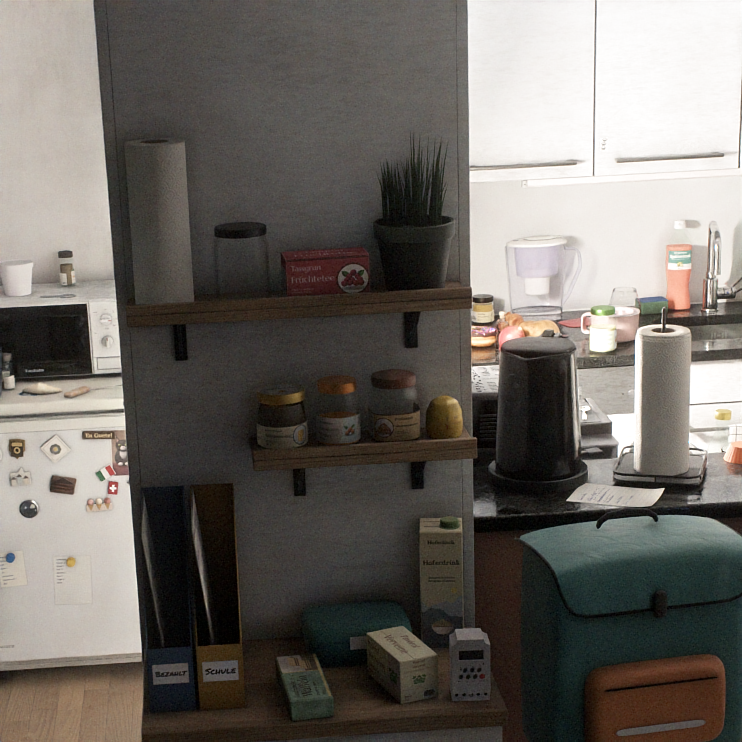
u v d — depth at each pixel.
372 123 2.804
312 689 2.755
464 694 2.780
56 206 5.246
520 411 3.104
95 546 4.928
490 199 5.316
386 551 3.020
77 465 4.856
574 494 3.110
